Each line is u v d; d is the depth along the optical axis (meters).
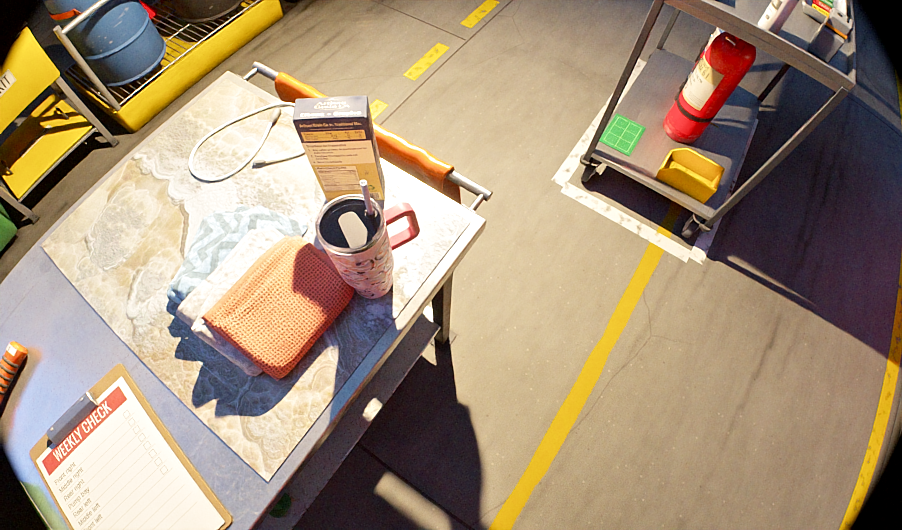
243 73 2.023
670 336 1.476
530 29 2.186
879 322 1.496
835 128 1.956
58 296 0.672
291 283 0.624
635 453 1.306
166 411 0.598
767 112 1.977
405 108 1.923
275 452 0.577
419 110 1.919
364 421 1.137
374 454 1.300
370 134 0.608
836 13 0.828
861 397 1.367
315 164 0.654
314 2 2.278
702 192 1.449
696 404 1.372
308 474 1.075
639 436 1.329
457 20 2.209
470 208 0.772
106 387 0.605
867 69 2.220
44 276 0.687
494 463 1.294
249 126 0.834
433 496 1.250
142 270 0.694
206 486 0.552
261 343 0.589
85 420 0.579
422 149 0.816
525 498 1.250
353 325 0.660
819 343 1.462
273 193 0.764
